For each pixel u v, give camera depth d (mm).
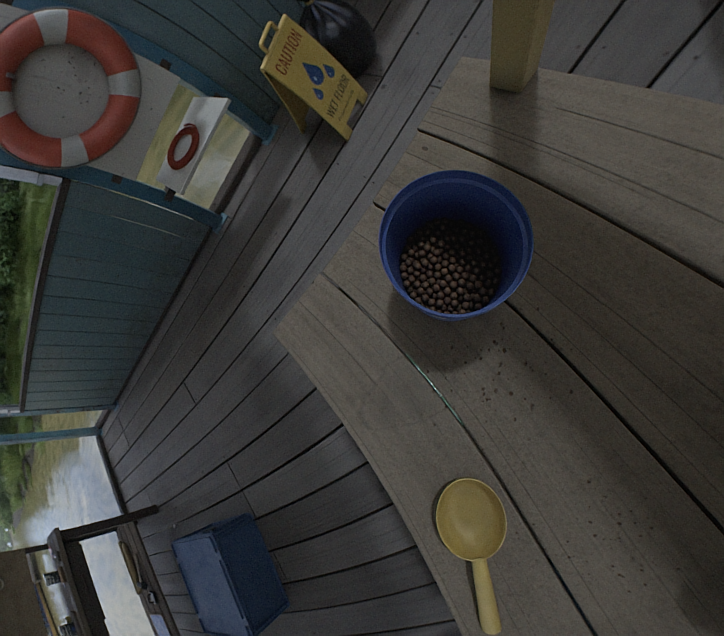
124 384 2474
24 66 582
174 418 1866
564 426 79
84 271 1408
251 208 1245
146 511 1974
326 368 324
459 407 174
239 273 1355
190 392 1724
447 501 167
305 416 1046
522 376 116
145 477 2195
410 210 165
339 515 859
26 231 6129
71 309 1574
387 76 499
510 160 93
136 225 1298
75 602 1309
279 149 1037
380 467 249
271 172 1104
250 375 1316
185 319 1758
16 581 1610
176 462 1875
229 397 1439
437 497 182
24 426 9103
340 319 304
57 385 2078
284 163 1031
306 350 351
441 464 185
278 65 553
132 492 2401
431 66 354
